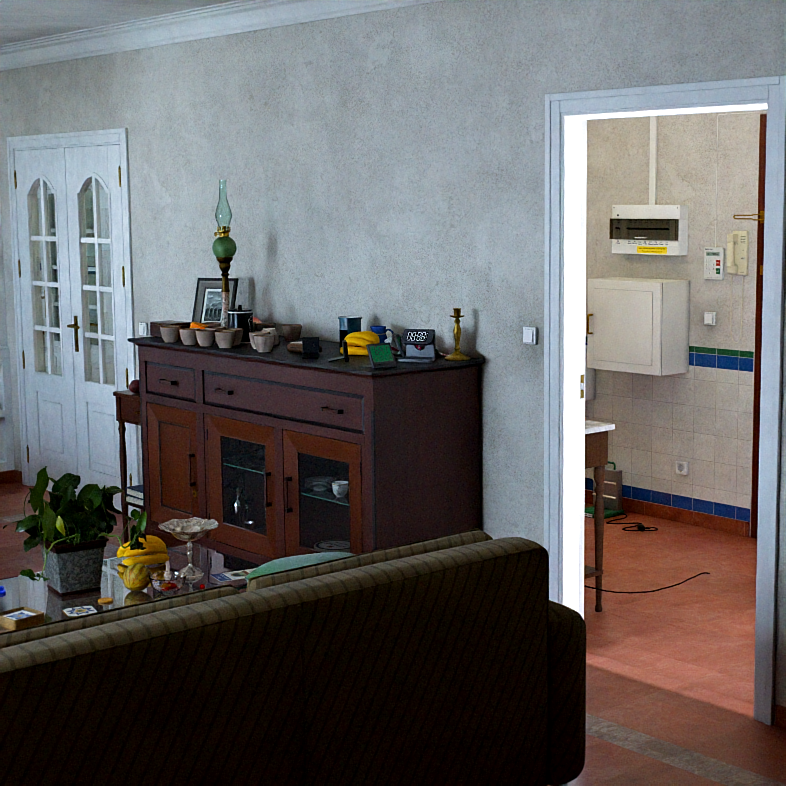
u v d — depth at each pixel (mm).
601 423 6064
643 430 7916
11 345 8962
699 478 7653
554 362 5431
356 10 6114
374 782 3588
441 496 5668
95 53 7813
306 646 3412
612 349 7713
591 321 7812
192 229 7267
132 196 7683
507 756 3895
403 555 3834
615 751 4622
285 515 5907
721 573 6737
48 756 3003
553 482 5494
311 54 6396
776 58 4583
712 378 7526
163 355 6513
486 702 3817
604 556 7072
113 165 7796
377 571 3609
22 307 8793
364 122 6162
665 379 7765
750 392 7353
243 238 6932
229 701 3282
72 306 8300
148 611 3347
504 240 5587
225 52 6900
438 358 5743
